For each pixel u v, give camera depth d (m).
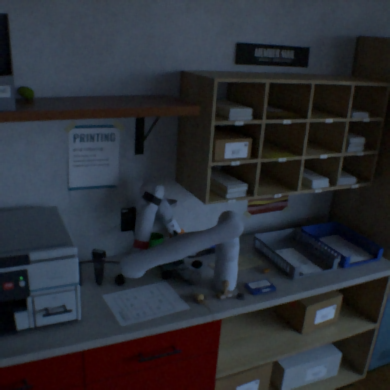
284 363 2.216
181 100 1.806
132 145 1.950
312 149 2.100
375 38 2.160
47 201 1.869
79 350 1.481
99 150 1.893
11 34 1.602
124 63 1.817
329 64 2.255
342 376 2.347
